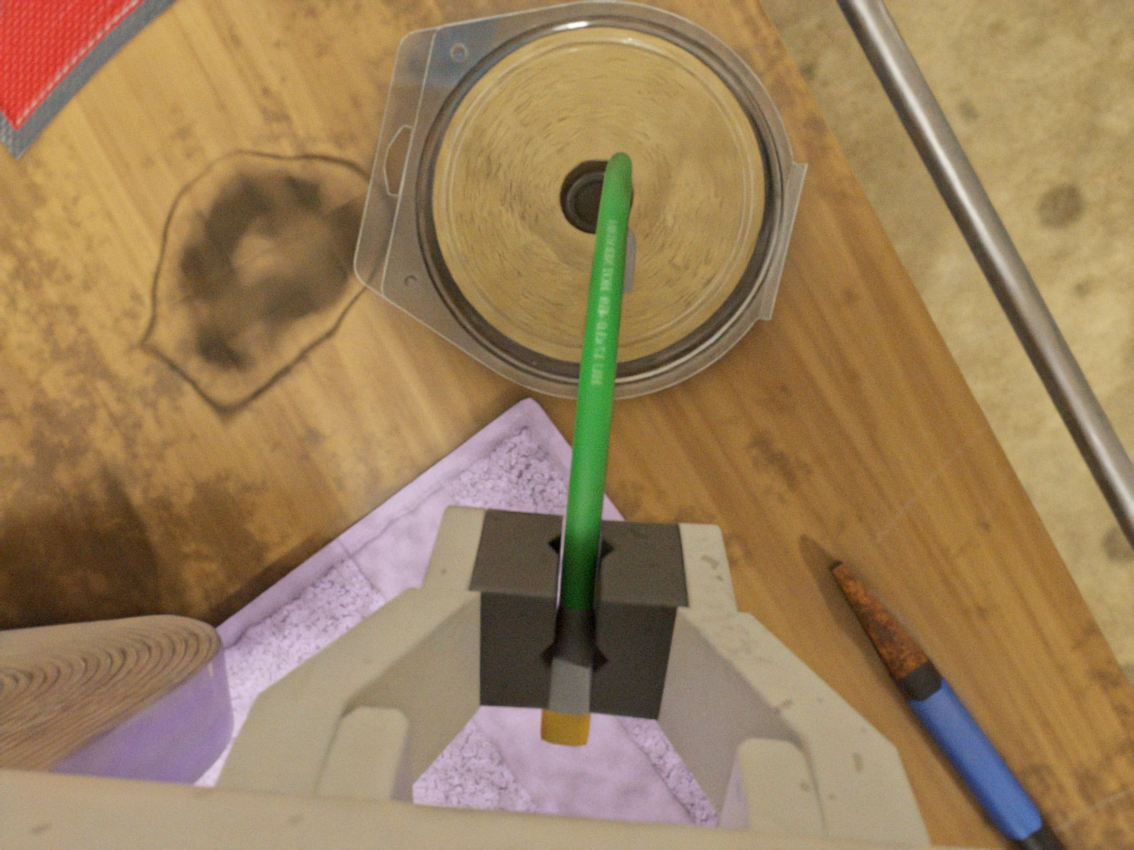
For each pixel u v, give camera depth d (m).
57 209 0.279
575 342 0.254
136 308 0.279
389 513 0.273
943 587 0.268
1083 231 1.121
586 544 0.092
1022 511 0.265
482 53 0.268
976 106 1.121
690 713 0.085
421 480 0.272
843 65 1.128
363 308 0.274
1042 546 0.265
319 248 0.274
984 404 1.140
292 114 0.273
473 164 0.252
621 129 0.249
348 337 0.275
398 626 0.078
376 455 0.277
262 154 0.274
